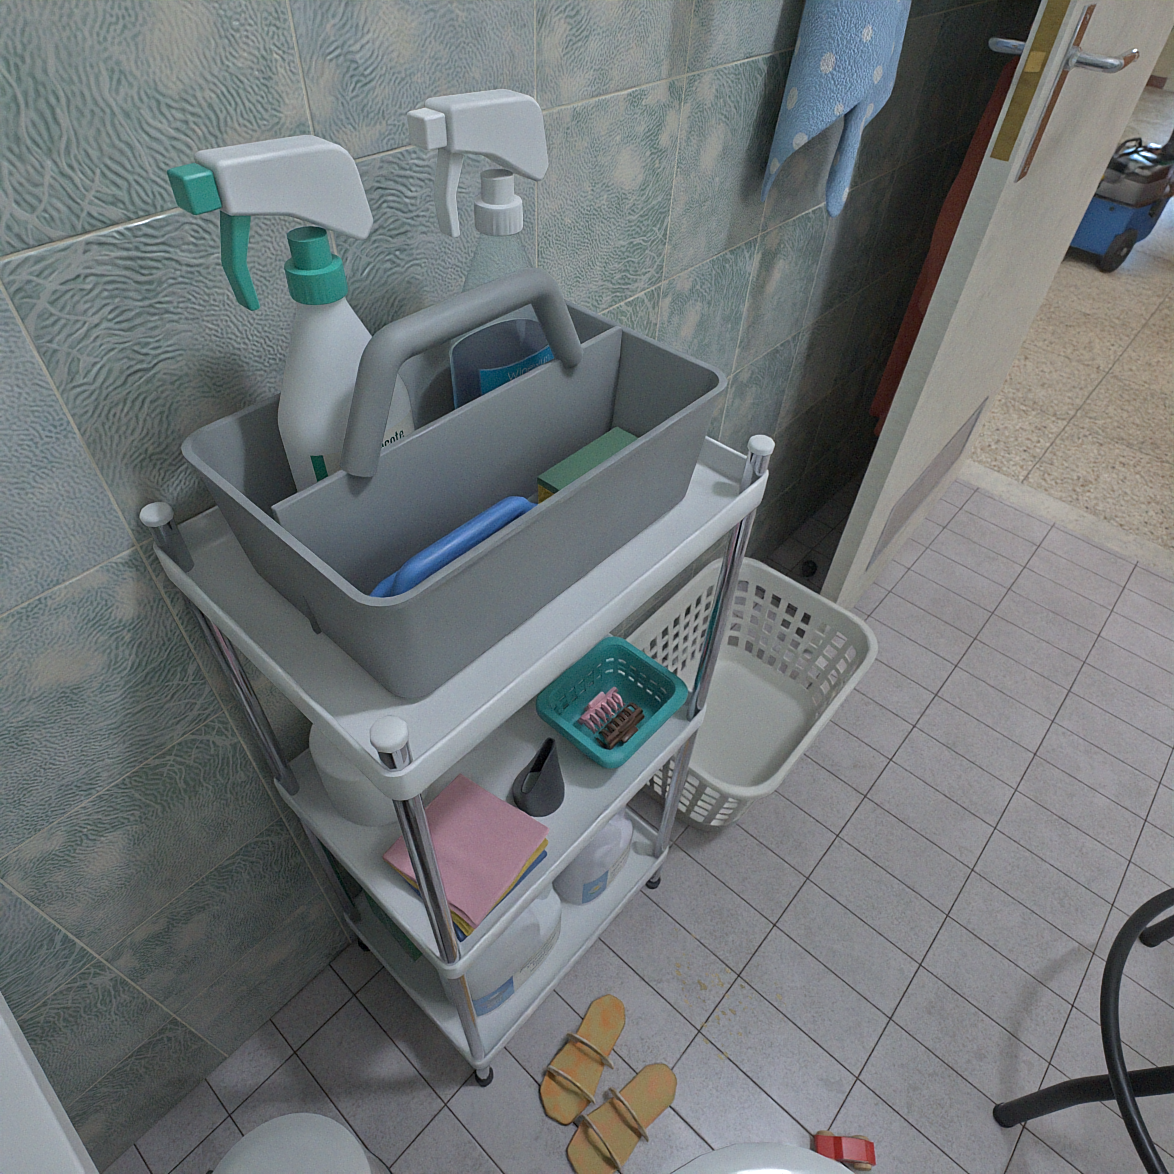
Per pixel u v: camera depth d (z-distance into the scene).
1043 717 1.461
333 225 0.413
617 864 1.059
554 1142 0.968
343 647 0.491
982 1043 1.063
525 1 0.548
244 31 0.424
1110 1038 0.845
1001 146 0.875
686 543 0.553
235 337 0.514
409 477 0.497
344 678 0.489
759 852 1.252
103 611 0.543
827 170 1.024
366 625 0.414
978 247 0.950
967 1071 1.038
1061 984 1.121
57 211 0.401
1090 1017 1.091
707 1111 0.997
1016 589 1.703
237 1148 0.758
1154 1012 1.097
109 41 0.380
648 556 0.578
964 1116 1.001
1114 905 1.208
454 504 0.547
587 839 0.753
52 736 0.563
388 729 0.398
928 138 1.226
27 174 0.383
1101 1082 0.846
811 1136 0.981
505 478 0.577
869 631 1.280
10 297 0.405
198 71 0.417
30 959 0.658
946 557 1.770
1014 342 1.599
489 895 0.692
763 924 1.170
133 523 0.526
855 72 0.756
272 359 0.544
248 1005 0.990
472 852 0.721
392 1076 1.012
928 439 1.343
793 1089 1.018
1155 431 2.179
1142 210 2.819
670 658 1.388
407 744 0.410
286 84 0.455
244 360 0.528
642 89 0.684
